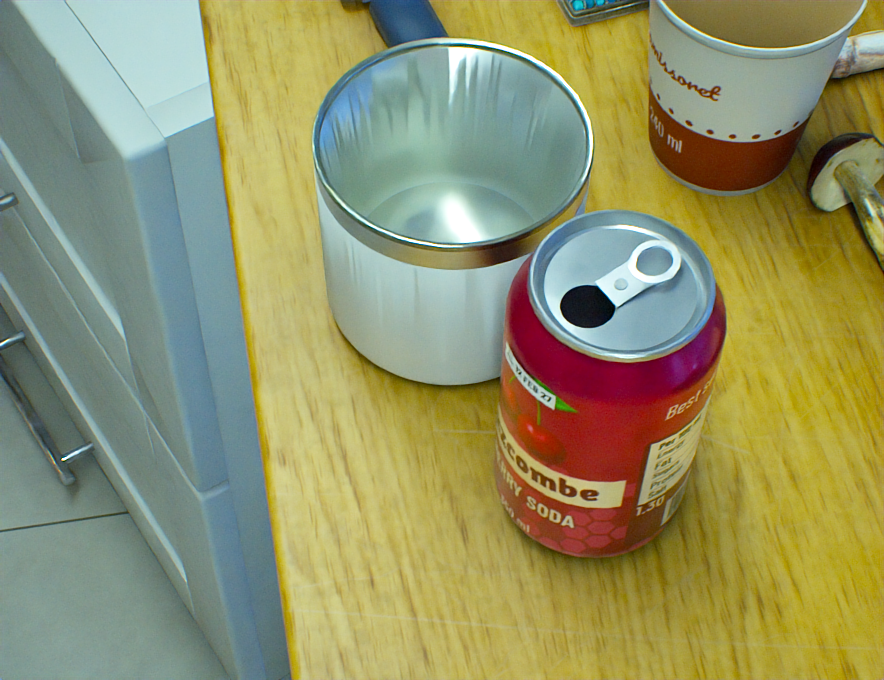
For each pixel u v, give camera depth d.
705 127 0.623
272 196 0.654
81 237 1.189
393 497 0.578
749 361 0.613
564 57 0.700
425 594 0.557
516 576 0.561
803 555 0.567
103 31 0.967
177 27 0.970
